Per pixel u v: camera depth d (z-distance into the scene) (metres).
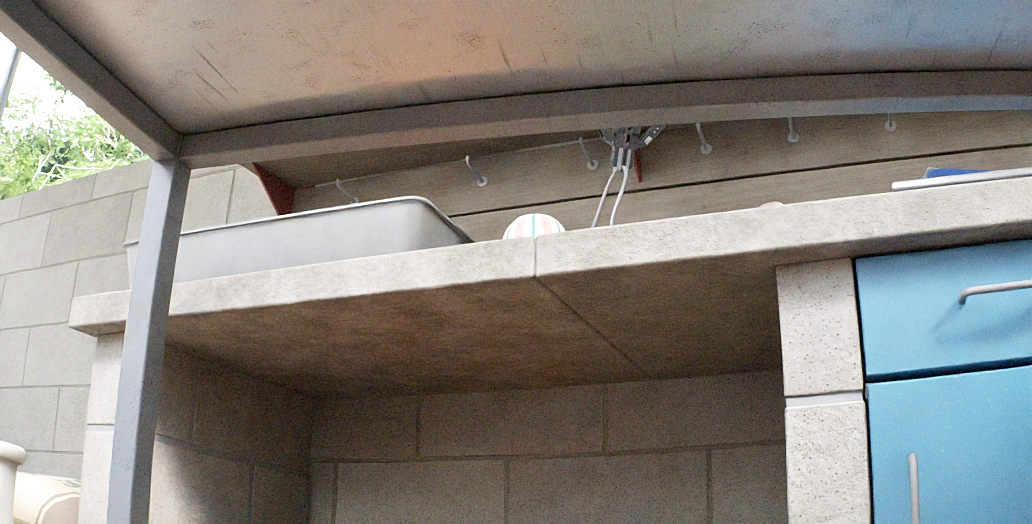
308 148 0.822
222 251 1.426
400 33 0.692
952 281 0.978
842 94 0.718
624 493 1.663
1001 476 0.883
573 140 1.875
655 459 1.664
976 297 0.960
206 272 1.432
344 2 0.650
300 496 1.860
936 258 0.994
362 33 0.691
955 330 0.959
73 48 0.673
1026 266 0.947
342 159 1.970
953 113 1.591
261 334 1.438
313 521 1.887
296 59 0.725
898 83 0.710
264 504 1.737
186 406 1.558
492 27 0.684
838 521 0.948
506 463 1.771
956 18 0.633
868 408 1.049
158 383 0.787
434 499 1.801
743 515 1.567
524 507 1.726
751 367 1.607
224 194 2.307
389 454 1.873
